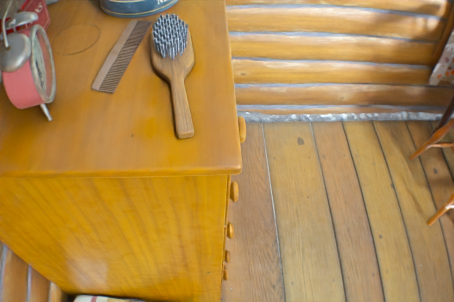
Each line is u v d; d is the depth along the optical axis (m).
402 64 1.625
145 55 0.513
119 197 0.483
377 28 1.436
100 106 0.455
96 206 0.503
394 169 1.748
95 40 0.534
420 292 1.367
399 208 1.619
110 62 0.498
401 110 1.890
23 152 0.410
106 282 0.832
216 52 0.518
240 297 1.382
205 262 0.716
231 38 1.476
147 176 0.412
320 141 1.840
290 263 1.470
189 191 0.478
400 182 1.704
